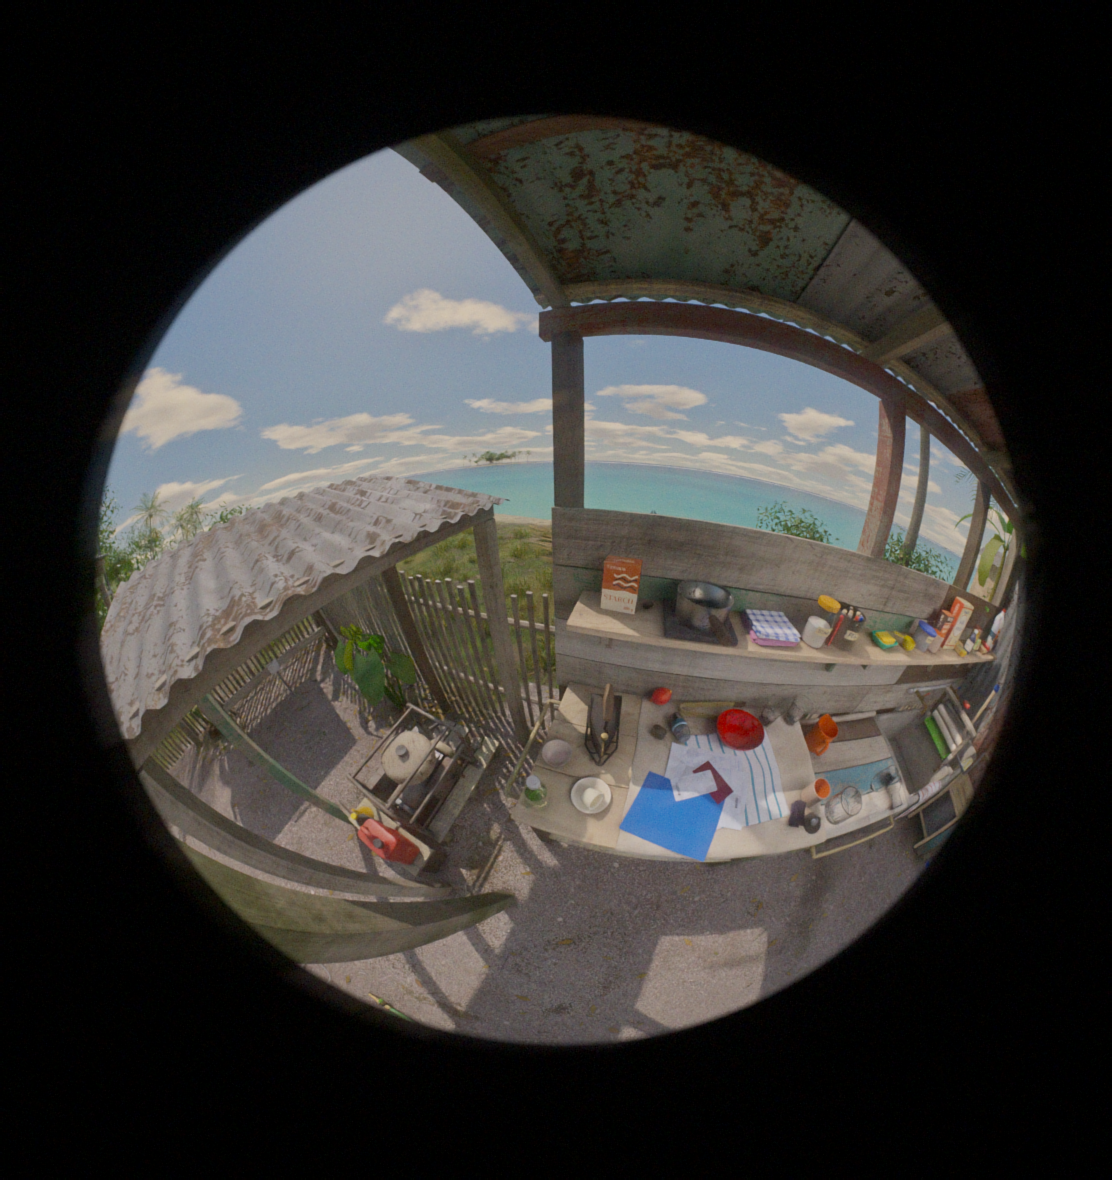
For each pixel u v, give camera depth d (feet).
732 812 1.482
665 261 0.934
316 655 6.707
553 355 1.762
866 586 1.507
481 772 3.975
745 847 1.114
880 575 1.378
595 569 2.569
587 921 1.600
